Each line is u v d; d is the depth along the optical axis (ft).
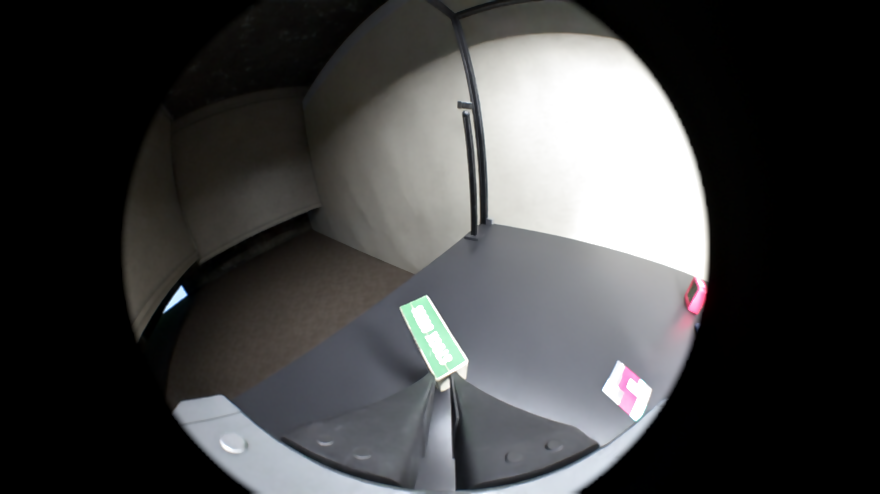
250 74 2.766
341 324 4.081
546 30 0.719
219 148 3.969
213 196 4.442
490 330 0.933
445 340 0.413
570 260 1.332
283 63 3.344
